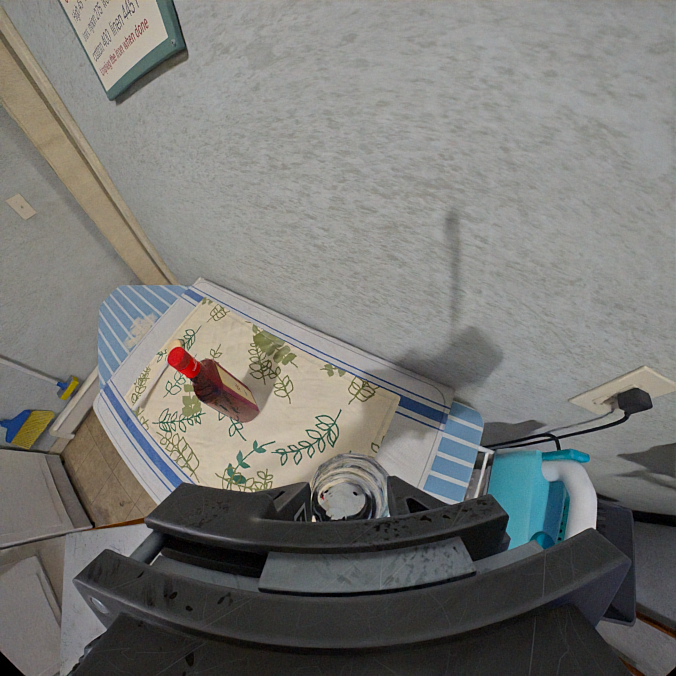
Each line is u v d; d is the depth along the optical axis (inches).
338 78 3.87
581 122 2.33
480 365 10.42
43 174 18.76
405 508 2.44
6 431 20.72
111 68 4.35
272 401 12.49
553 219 4.14
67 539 7.42
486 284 6.92
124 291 18.47
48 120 15.03
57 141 17.59
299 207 8.21
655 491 9.90
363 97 4.11
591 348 5.91
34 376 26.06
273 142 6.17
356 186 6.49
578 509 4.91
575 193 3.37
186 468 9.75
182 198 10.99
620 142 2.12
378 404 12.44
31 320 24.20
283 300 15.16
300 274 11.84
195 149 7.48
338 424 11.79
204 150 7.39
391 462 10.55
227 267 15.43
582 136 2.50
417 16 2.24
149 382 12.68
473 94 3.07
